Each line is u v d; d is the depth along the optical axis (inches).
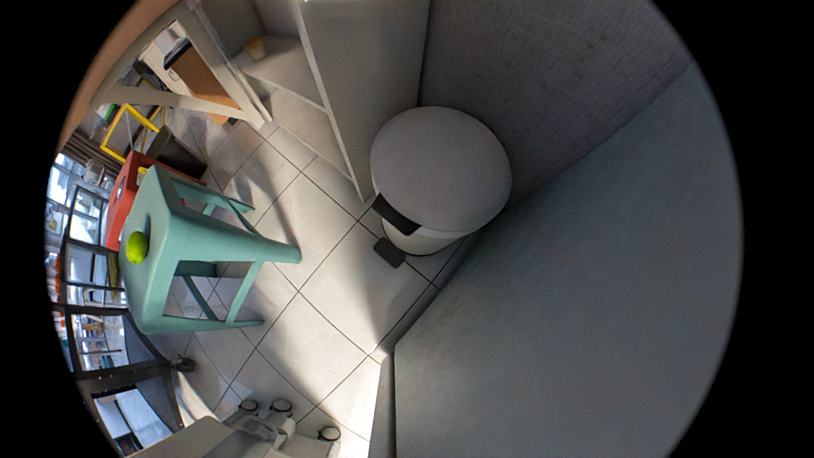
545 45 5.64
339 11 4.81
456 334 10.82
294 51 14.16
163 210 6.82
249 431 10.03
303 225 24.84
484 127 11.48
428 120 11.01
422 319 19.68
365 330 22.44
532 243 9.96
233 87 14.95
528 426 2.74
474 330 9.38
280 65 13.60
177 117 32.12
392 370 15.53
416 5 6.65
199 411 17.13
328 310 22.83
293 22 12.80
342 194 25.68
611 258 3.78
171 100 8.23
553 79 7.19
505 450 2.58
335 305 22.97
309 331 22.24
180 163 20.37
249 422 14.43
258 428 12.77
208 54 8.71
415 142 10.57
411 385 10.03
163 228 6.60
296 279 23.49
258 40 12.06
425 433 5.44
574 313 4.23
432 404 6.93
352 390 20.77
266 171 26.50
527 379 4.13
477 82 11.64
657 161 2.30
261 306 22.65
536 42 5.88
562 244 7.03
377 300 23.17
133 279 5.90
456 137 10.59
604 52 3.04
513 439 2.72
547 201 11.13
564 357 3.51
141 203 7.07
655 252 2.05
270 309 22.62
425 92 16.06
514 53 7.60
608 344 2.42
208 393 18.67
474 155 10.40
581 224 6.29
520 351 5.36
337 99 9.65
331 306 22.94
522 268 9.33
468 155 10.37
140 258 5.45
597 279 4.01
